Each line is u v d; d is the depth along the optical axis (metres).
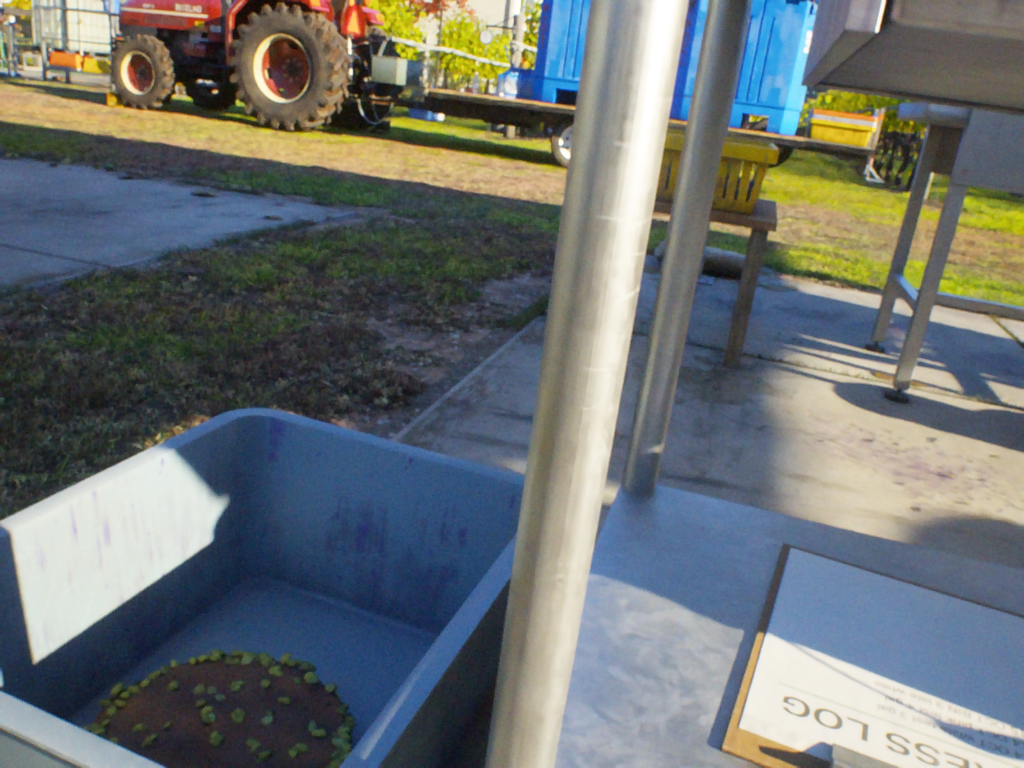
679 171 0.786
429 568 1.024
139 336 1.975
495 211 4.597
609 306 0.335
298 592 1.094
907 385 2.204
